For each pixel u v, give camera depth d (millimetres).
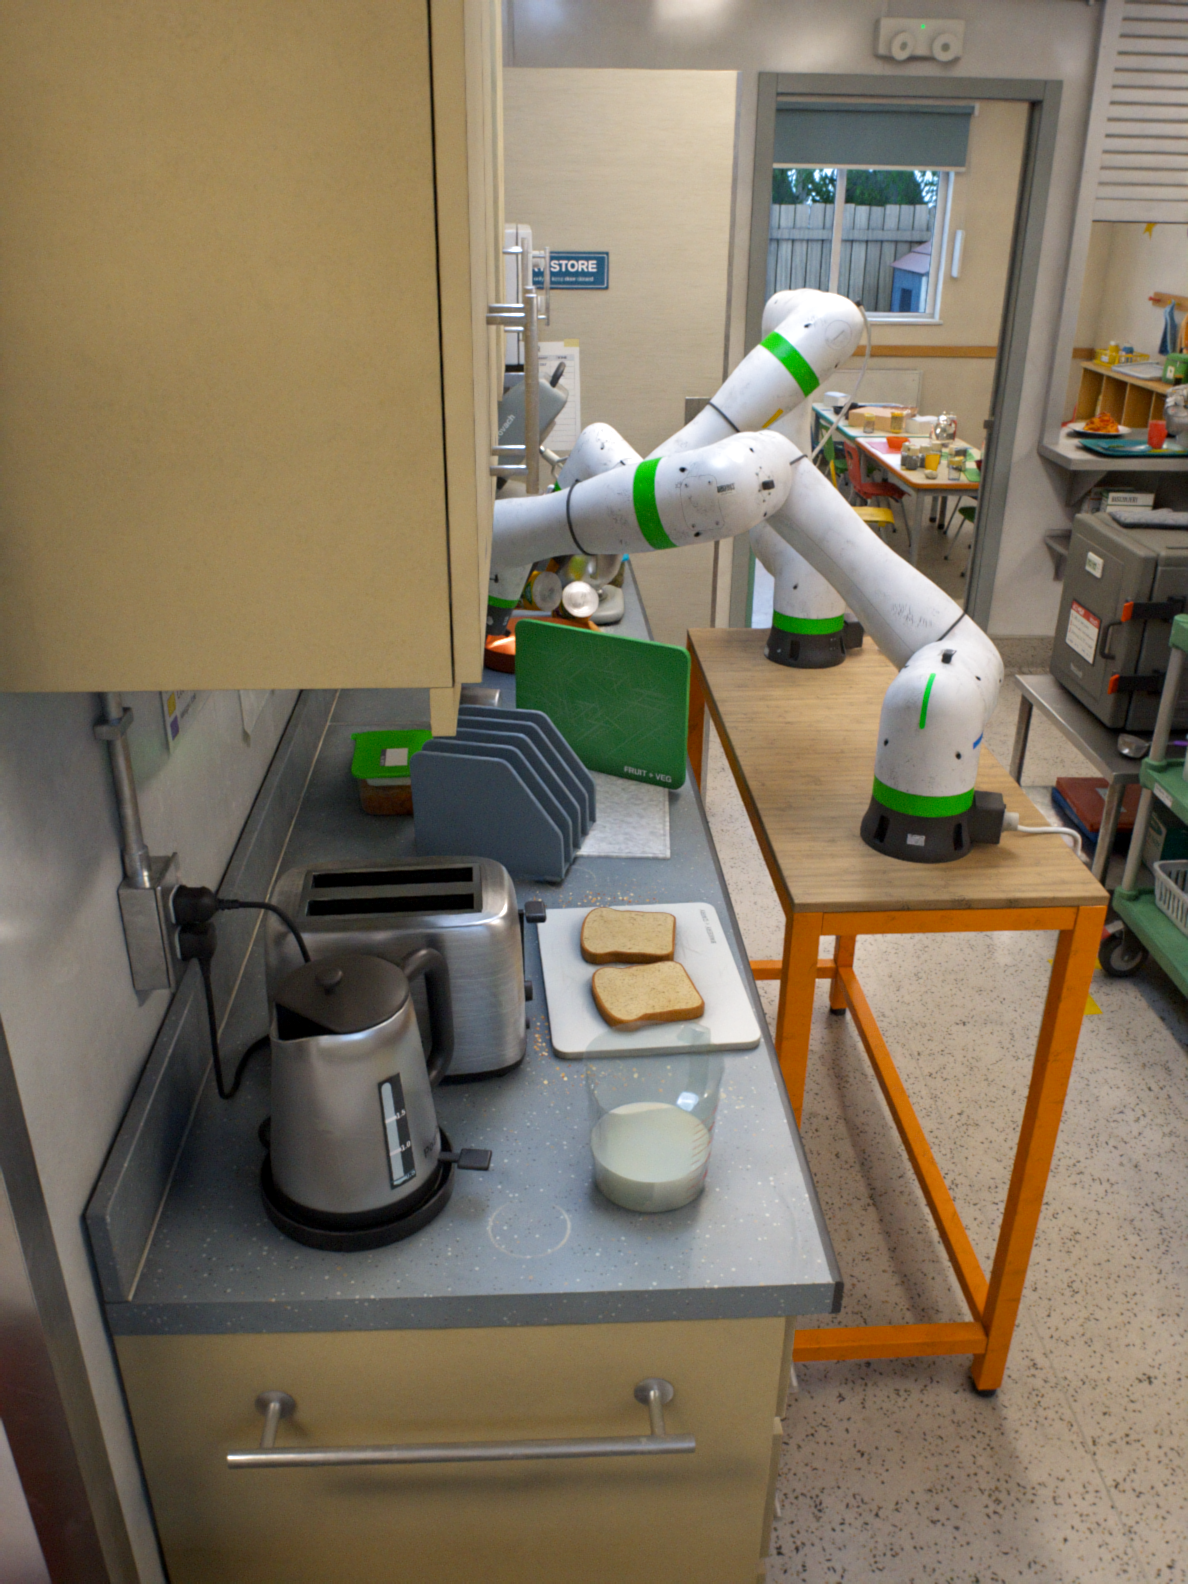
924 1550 1815
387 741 1968
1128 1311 2211
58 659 826
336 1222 1125
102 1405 1074
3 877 895
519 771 1710
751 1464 1201
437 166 715
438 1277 1102
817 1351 1982
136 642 824
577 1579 1265
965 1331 2003
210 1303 1074
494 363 1402
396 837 1841
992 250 8291
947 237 8244
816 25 4112
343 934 1252
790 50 4140
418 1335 1105
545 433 2605
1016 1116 2682
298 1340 1100
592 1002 1457
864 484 6996
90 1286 1054
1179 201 4370
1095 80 4182
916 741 1661
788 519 1828
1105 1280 2275
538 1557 1246
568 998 1464
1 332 739
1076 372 8656
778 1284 1098
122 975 1157
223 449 774
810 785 1937
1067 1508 1873
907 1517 1862
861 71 4177
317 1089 1079
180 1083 1253
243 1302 1075
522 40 4090
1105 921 3399
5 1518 1037
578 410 3395
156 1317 1078
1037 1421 2010
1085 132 4270
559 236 3207
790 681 2340
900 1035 2938
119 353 747
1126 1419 2012
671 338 3328
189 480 781
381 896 1312
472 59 814
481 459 907
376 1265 1113
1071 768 4294
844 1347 1981
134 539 795
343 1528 1213
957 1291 2253
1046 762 4337
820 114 7838
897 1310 2214
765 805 1874
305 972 1130
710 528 1691
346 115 700
